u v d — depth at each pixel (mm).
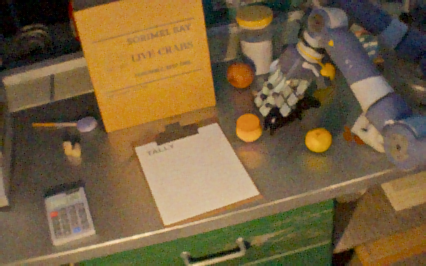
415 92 1476
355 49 1093
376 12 1237
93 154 1424
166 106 1485
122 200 1286
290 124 1430
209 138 1414
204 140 1411
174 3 1314
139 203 1273
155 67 1405
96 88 1394
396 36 1230
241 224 1265
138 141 1438
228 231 1269
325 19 1121
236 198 1246
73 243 1198
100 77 1378
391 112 1027
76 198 1280
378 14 1236
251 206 1230
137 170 1360
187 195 1270
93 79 1377
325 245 1391
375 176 1263
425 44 1220
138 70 1397
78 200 1275
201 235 1256
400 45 1235
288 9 1839
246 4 1719
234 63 1539
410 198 1519
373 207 1549
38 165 1414
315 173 1285
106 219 1245
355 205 1564
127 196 1295
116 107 1444
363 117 1365
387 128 1030
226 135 1418
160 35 1355
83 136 1486
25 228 1245
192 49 1403
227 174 1308
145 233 1202
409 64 1582
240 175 1301
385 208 1540
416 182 1525
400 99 1046
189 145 1402
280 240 1334
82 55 1756
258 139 1399
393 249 1632
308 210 1291
